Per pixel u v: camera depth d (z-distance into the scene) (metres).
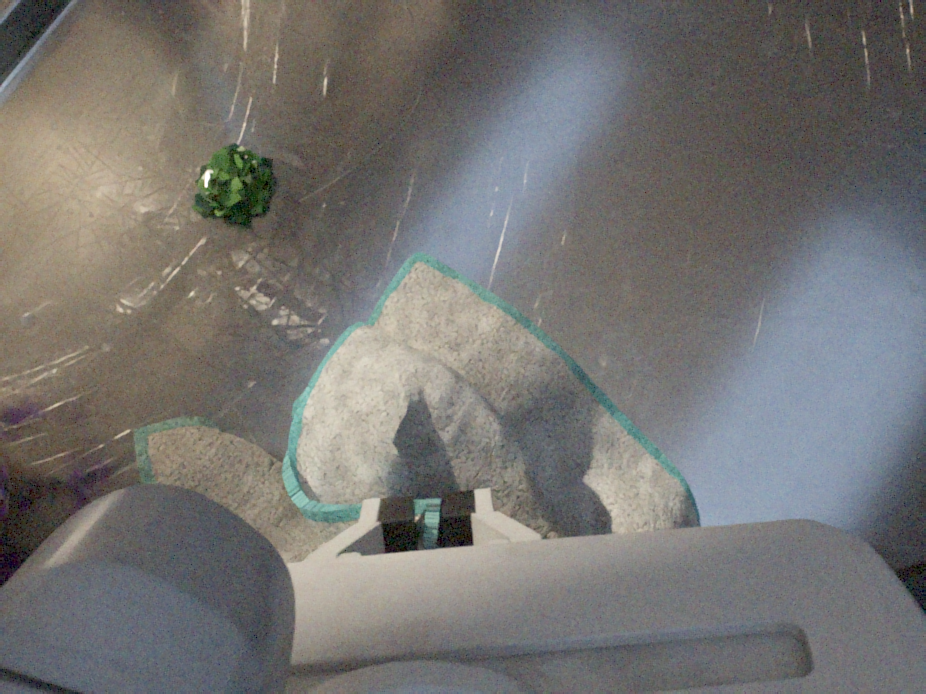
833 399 0.306
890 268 0.315
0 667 0.065
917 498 0.301
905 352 0.309
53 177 0.312
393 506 0.223
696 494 0.299
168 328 0.303
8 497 0.271
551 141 0.319
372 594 0.166
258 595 0.074
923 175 0.321
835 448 0.303
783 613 0.151
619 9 0.329
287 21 0.324
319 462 0.263
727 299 0.311
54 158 0.313
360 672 0.124
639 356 0.306
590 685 0.140
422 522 0.235
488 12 0.327
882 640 0.141
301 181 0.314
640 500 0.283
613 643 0.149
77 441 0.296
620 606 0.157
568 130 0.320
